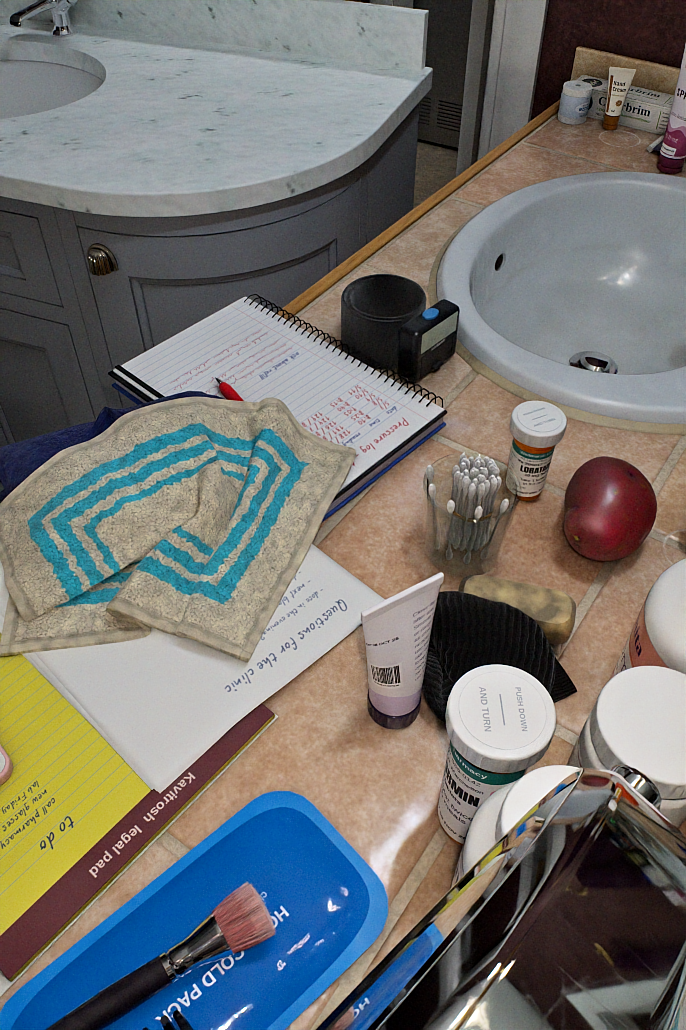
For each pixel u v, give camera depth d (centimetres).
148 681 57.0
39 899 47.4
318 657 59.0
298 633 60.4
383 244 98.1
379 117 114.8
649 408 75.3
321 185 107.3
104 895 48.2
